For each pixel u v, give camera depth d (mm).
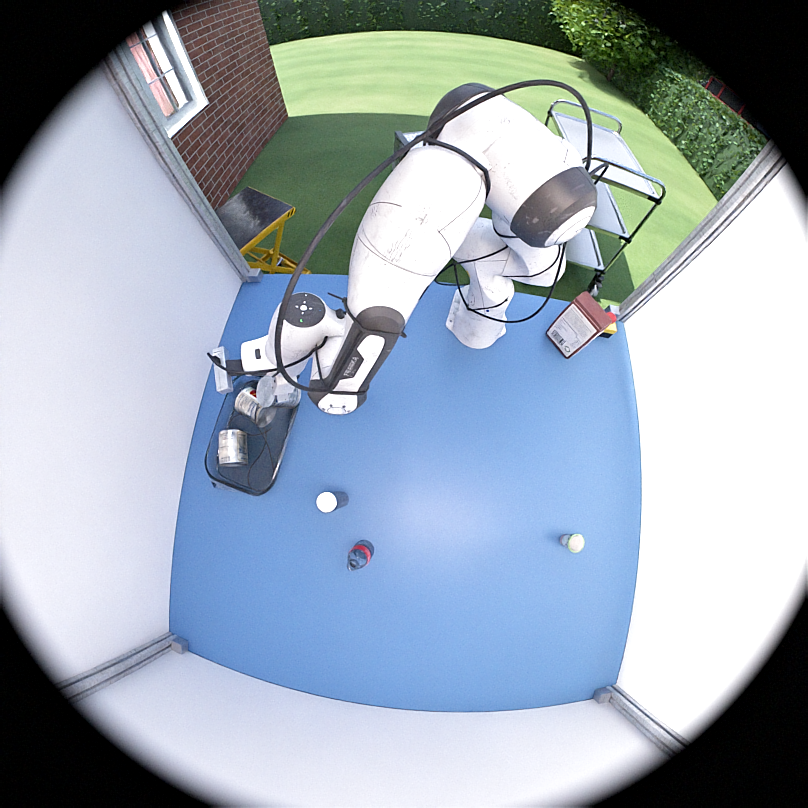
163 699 367
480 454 770
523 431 786
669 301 655
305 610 651
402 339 874
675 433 617
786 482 275
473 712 547
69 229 312
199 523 717
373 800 255
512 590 659
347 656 612
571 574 662
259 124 2301
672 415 636
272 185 2251
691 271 556
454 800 258
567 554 680
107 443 485
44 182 223
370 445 783
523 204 234
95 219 362
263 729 397
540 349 859
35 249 255
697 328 552
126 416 540
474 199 232
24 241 229
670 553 545
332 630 635
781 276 288
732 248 407
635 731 343
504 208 257
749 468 371
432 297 918
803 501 228
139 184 437
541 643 606
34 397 304
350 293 338
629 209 2155
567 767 299
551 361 847
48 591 278
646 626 532
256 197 1299
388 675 594
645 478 712
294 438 791
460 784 300
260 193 1308
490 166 229
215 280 811
